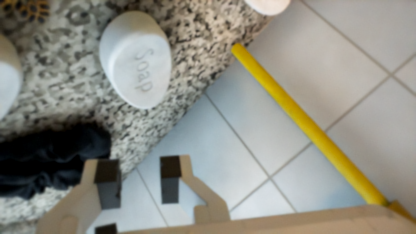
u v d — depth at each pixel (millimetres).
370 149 262
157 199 389
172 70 299
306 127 265
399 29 260
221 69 347
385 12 268
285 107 278
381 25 268
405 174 246
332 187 276
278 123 311
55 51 210
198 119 367
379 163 258
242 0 277
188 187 125
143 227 397
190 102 364
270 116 317
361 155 266
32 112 240
